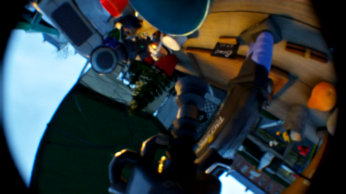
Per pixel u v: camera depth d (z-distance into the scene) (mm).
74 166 468
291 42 55
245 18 106
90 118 1453
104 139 1469
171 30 175
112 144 1549
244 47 173
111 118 1947
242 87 83
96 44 127
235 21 130
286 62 91
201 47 312
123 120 2261
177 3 153
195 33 261
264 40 73
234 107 79
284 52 83
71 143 652
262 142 353
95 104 1758
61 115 743
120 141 1761
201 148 83
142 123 2910
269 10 53
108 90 3771
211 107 2448
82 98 1497
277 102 194
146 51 233
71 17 64
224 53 192
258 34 87
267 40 69
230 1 95
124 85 5096
